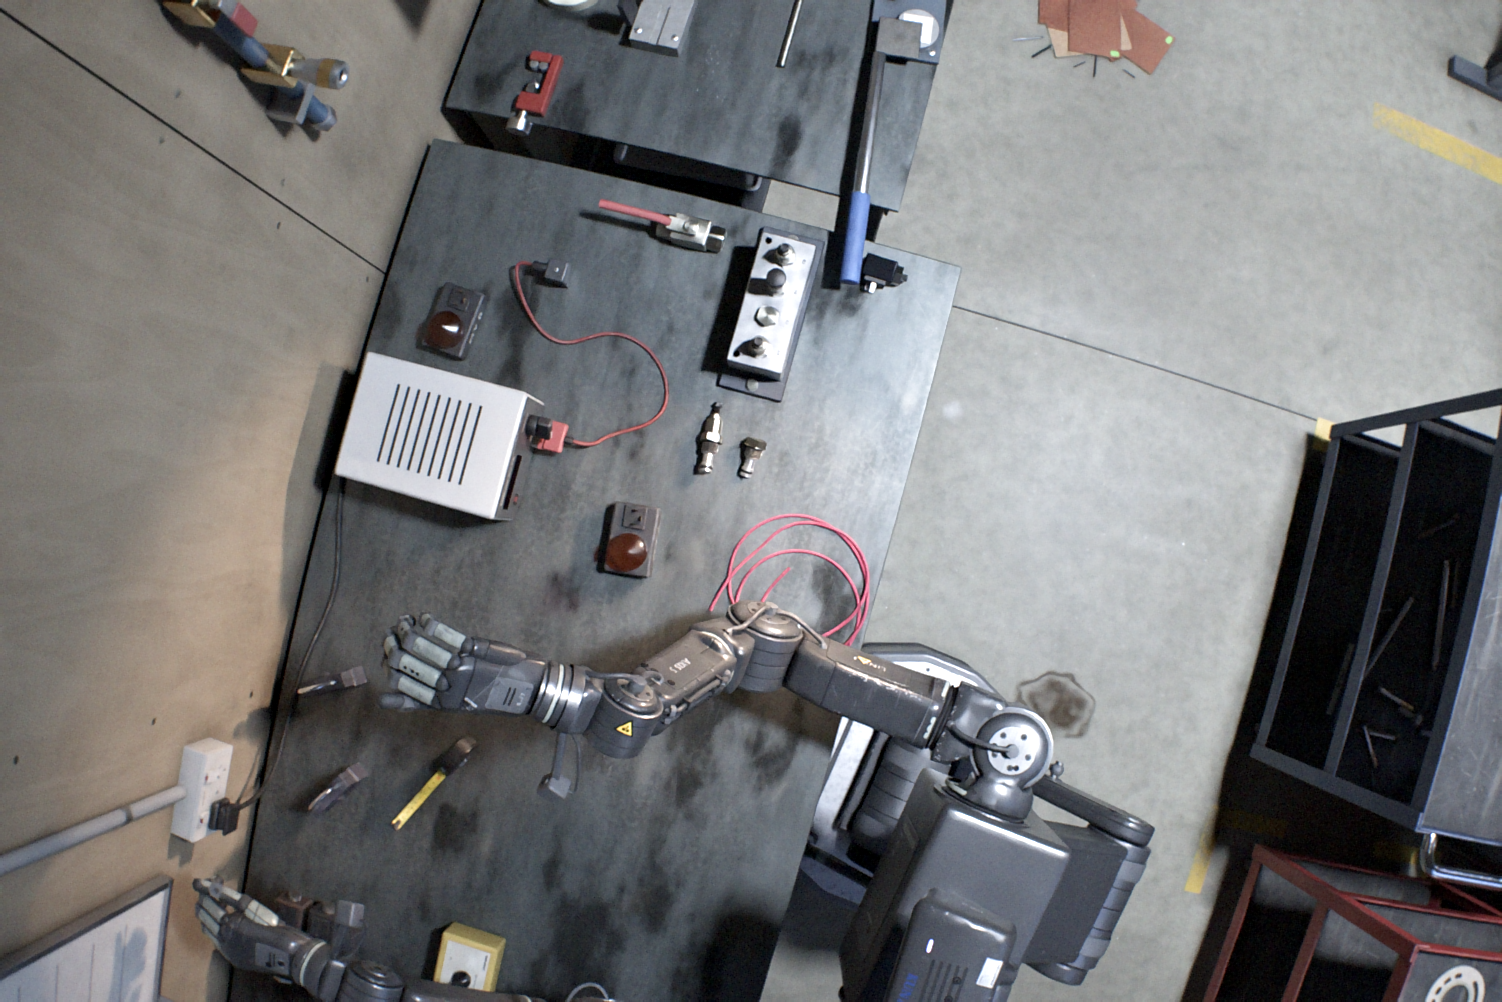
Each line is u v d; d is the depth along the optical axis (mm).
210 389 1192
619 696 1128
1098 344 2492
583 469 1585
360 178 1427
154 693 1215
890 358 1588
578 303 1589
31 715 955
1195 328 2493
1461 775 1660
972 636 2480
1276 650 2479
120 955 1186
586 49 1596
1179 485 2486
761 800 1576
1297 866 2154
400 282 1590
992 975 1098
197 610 1289
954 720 1367
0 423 820
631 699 1130
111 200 896
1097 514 2485
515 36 1597
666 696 1184
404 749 1577
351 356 1581
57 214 822
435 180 1592
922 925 1107
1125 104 2503
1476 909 2141
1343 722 1981
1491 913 2080
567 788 1170
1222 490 2486
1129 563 2483
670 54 1590
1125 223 2497
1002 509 2485
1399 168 2502
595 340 1588
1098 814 1854
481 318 1585
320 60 1030
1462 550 2009
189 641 1283
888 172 1593
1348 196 2500
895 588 2481
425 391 1461
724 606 1581
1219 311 2494
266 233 1218
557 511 1584
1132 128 2502
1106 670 2478
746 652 1333
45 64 736
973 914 1112
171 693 1260
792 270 1508
